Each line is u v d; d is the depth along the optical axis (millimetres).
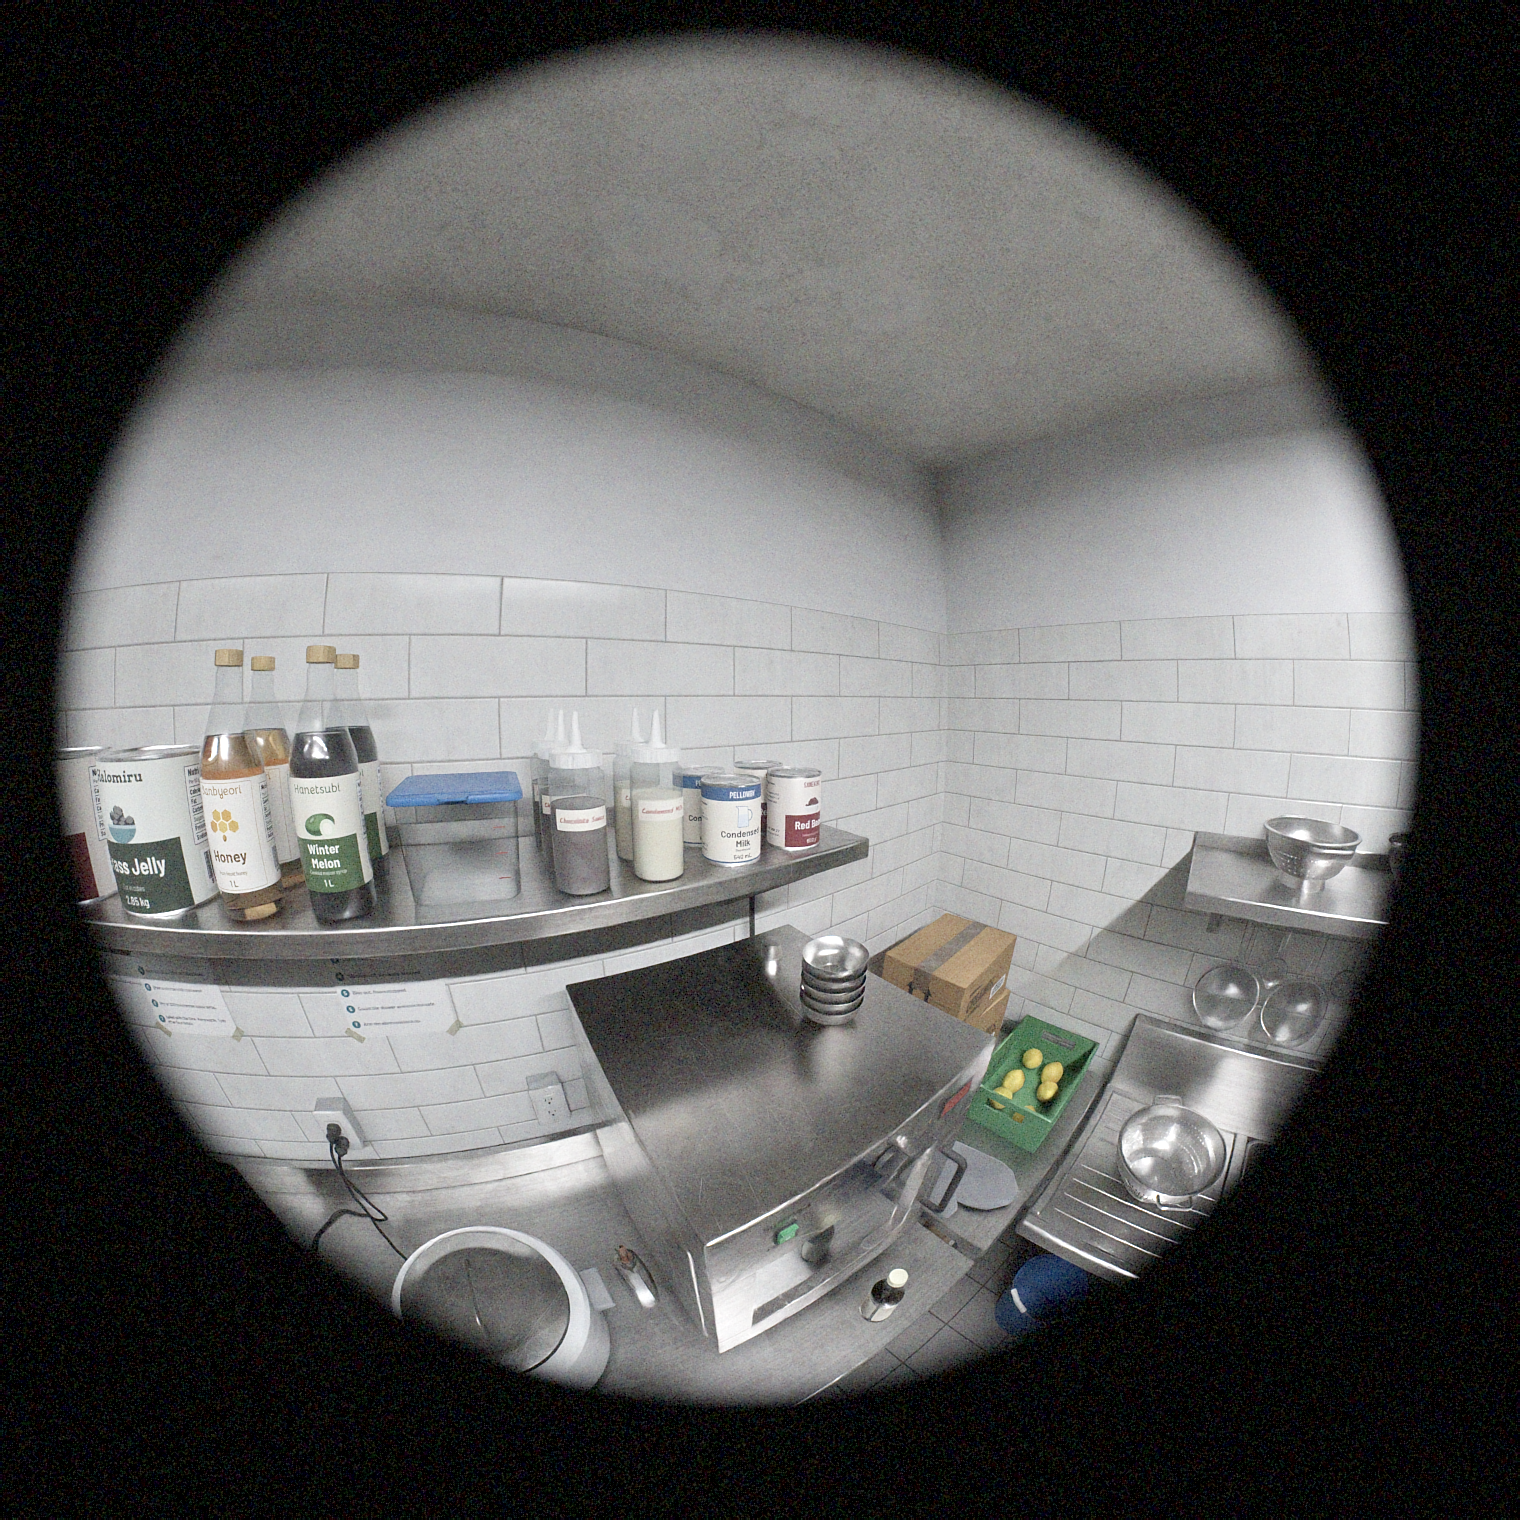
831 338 723
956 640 1293
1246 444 482
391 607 562
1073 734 982
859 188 355
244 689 428
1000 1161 589
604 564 750
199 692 378
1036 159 218
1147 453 713
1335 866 289
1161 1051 614
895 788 1199
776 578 952
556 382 667
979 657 1226
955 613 1289
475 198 311
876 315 638
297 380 402
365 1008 517
